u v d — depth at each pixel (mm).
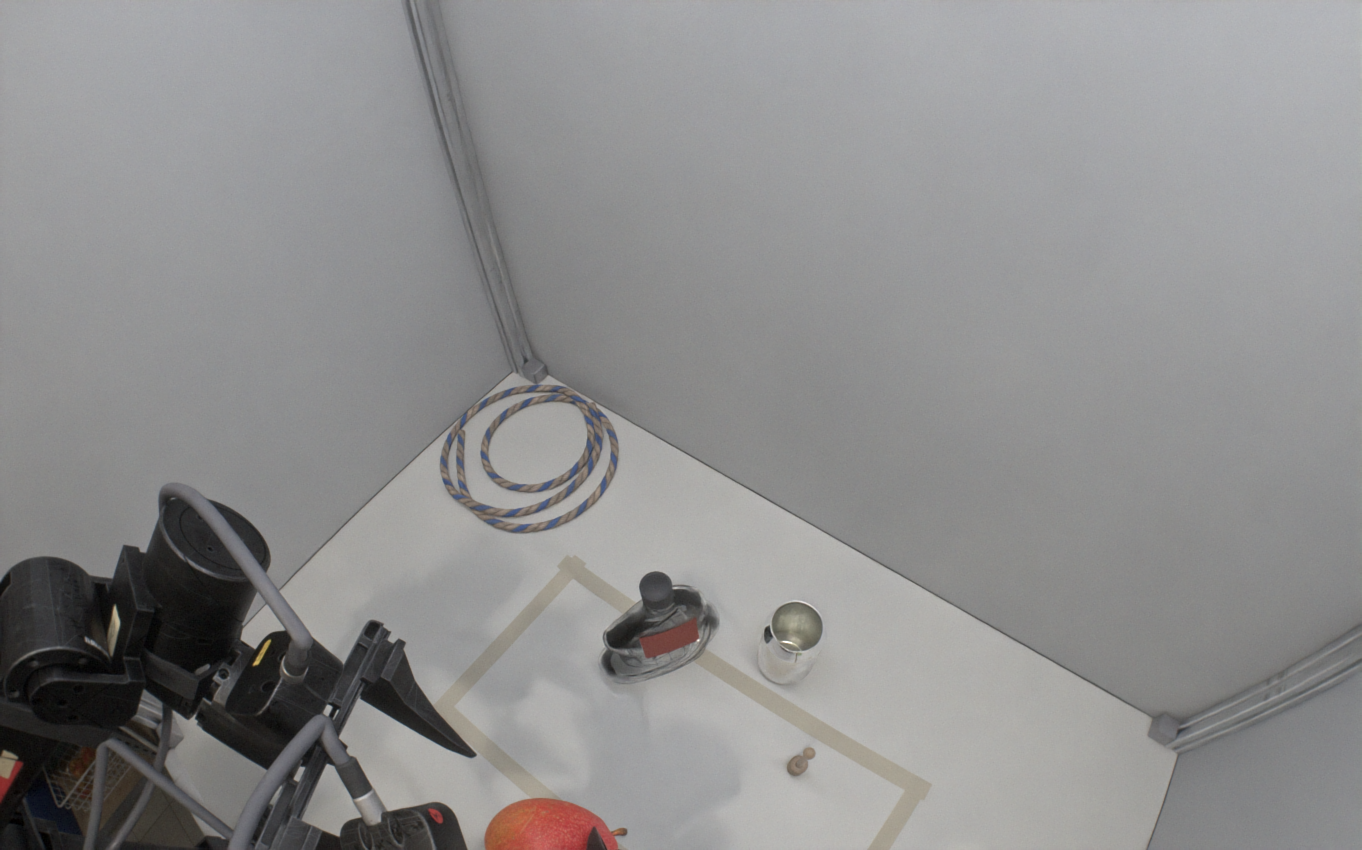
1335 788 249
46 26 239
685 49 419
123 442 479
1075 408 416
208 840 372
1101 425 408
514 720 644
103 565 494
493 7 491
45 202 317
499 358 946
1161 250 294
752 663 676
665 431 861
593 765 611
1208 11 184
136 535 526
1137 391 368
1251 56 182
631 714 646
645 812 577
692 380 733
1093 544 487
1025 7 254
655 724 638
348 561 779
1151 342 337
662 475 845
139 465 505
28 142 278
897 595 714
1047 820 521
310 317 630
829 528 764
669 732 631
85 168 337
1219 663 448
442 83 588
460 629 716
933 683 641
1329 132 171
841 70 359
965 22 284
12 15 207
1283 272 239
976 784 562
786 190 462
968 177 357
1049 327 390
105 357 430
